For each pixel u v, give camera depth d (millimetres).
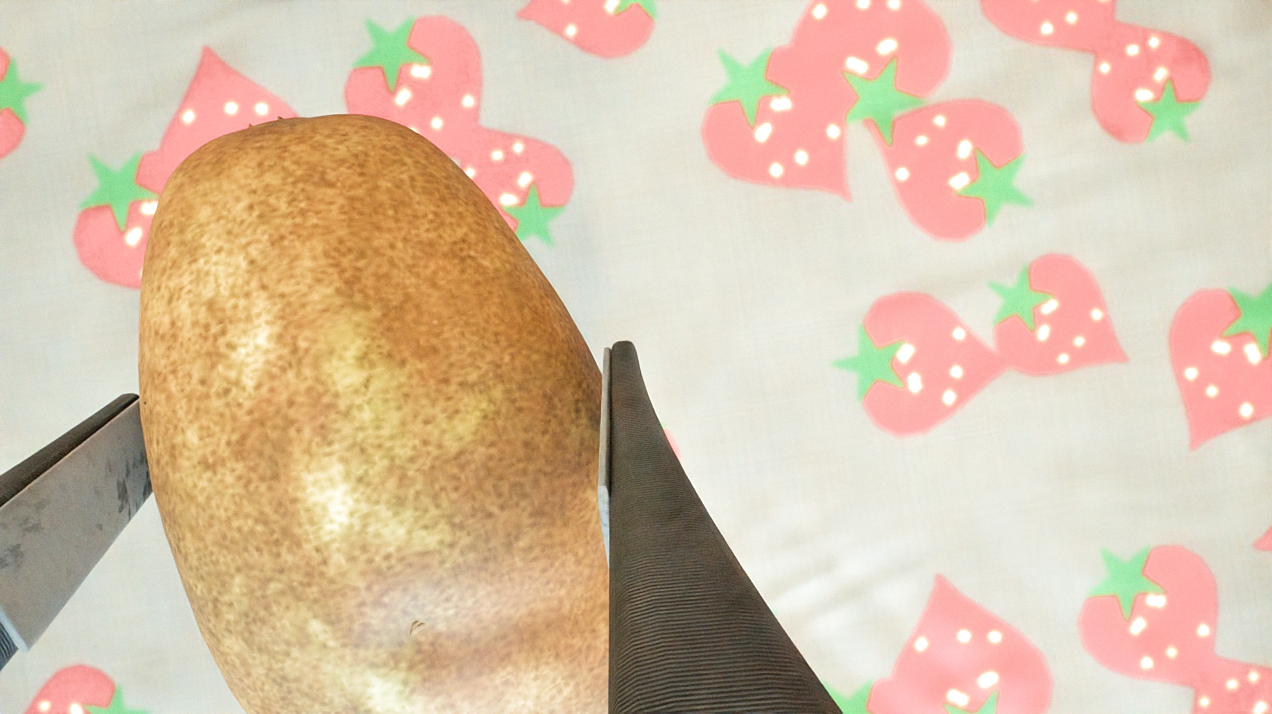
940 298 254
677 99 254
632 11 254
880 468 254
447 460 88
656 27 254
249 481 84
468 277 95
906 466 254
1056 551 254
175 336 88
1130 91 253
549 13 254
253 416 84
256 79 255
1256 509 254
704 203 254
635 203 254
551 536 96
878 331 254
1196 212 253
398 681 89
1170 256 253
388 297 89
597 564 104
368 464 84
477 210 104
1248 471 253
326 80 255
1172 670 254
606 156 254
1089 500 254
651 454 75
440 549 88
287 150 95
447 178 103
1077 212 253
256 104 255
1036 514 254
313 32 255
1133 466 254
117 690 257
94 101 255
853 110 253
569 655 100
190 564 90
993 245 253
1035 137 253
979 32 253
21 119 256
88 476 94
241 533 85
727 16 253
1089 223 253
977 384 254
